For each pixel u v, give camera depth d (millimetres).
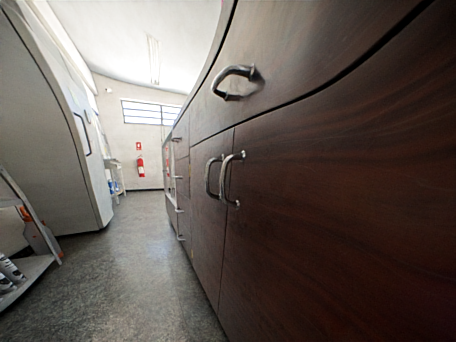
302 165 157
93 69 2669
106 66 2569
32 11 1785
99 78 2782
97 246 1227
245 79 198
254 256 288
